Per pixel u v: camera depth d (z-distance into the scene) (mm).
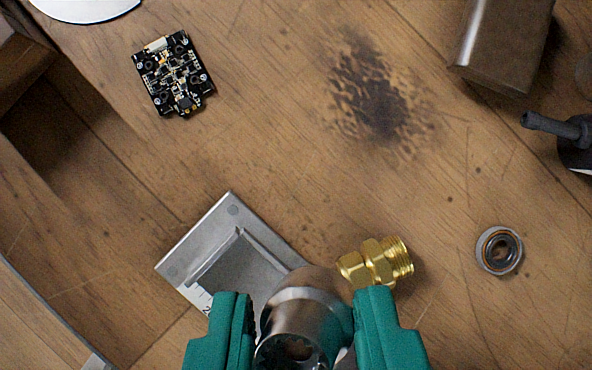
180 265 264
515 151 317
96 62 275
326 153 295
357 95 300
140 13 283
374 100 302
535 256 312
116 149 272
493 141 315
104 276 262
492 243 300
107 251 264
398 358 111
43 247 256
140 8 284
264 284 271
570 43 335
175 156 278
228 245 249
